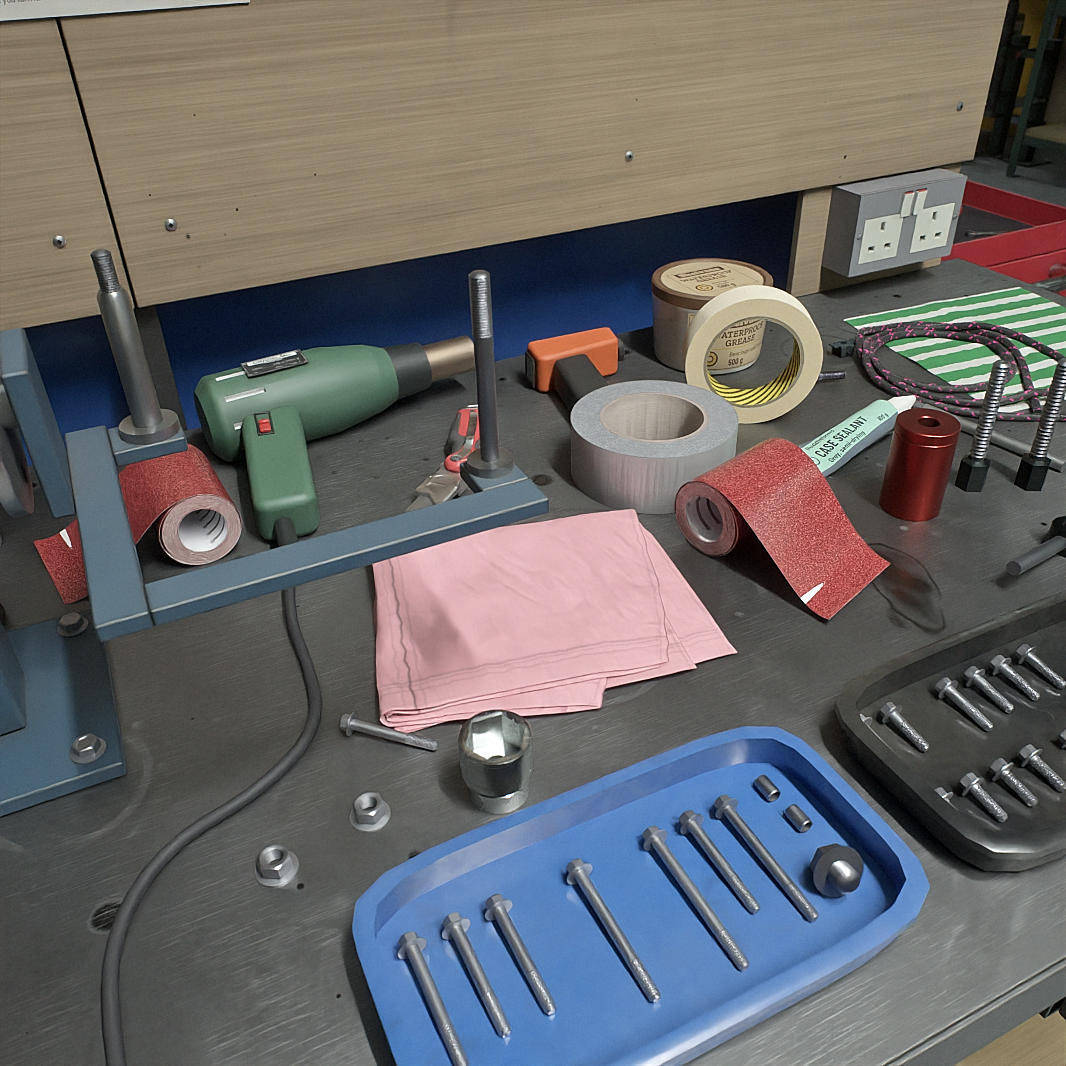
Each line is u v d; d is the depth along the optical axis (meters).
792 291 1.050
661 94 0.857
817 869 0.428
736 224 1.117
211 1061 0.384
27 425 0.441
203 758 0.518
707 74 0.867
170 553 0.651
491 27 0.763
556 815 0.456
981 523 0.683
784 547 0.620
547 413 0.844
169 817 0.486
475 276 0.424
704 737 0.489
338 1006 0.401
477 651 0.571
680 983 0.401
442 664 0.562
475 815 0.481
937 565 0.644
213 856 0.465
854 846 0.455
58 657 0.576
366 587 0.641
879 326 0.962
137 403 0.507
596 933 0.421
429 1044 0.383
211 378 0.756
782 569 0.611
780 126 0.929
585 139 0.846
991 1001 0.396
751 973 0.404
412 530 0.437
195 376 0.926
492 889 0.441
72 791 0.499
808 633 0.590
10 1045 0.391
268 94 0.717
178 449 0.521
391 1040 0.364
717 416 0.728
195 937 0.430
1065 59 5.058
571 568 0.637
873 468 0.750
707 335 0.774
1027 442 0.778
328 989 0.407
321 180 0.765
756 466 0.649
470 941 0.420
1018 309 1.010
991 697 0.529
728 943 0.410
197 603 0.401
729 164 0.925
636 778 0.469
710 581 0.636
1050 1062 1.027
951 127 1.024
